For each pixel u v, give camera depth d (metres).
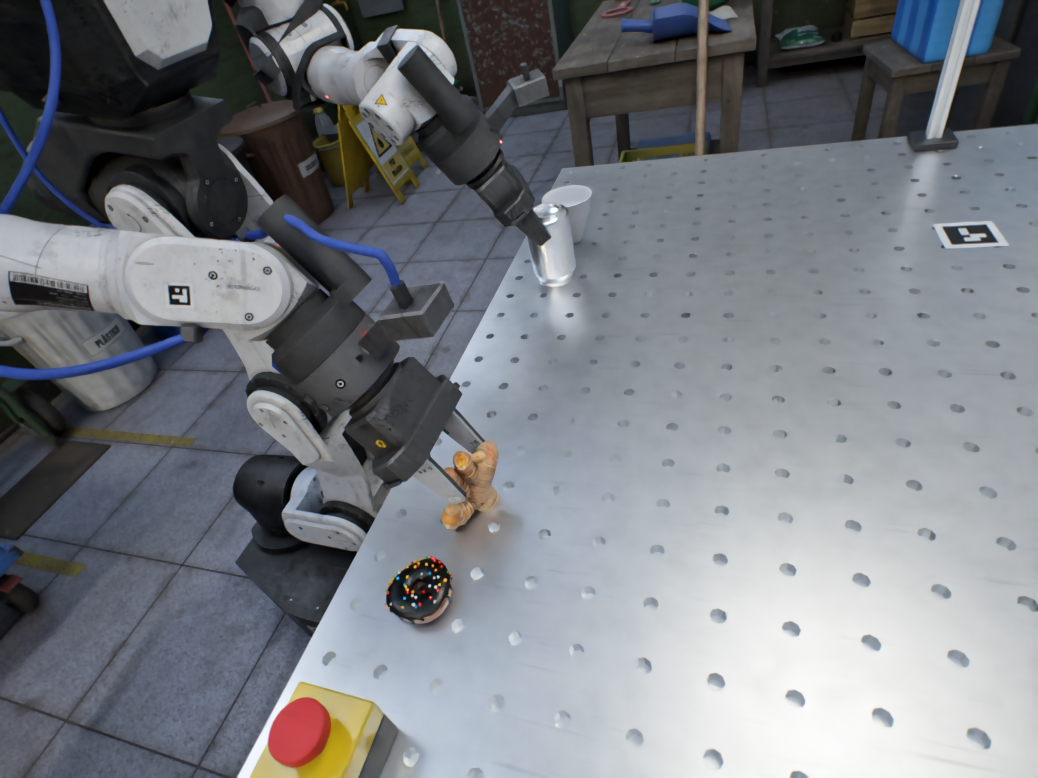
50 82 0.485
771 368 0.652
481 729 0.429
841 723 0.385
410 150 3.502
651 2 1.943
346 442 1.000
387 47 0.694
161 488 1.830
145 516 1.748
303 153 3.068
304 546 1.311
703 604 0.464
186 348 2.495
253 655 1.320
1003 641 0.400
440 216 2.990
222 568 1.532
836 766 0.368
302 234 0.454
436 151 0.705
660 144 2.397
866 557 0.464
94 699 1.321
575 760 0.401
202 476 1.832
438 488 0.529
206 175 0.724
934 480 0.502
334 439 0.974
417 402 0.510
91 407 2.237
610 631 0.463
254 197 0.829
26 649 1.468
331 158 3.573
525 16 3.564
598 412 0.652
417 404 0.509
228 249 0.408
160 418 2.130
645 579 0.490
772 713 0.397
